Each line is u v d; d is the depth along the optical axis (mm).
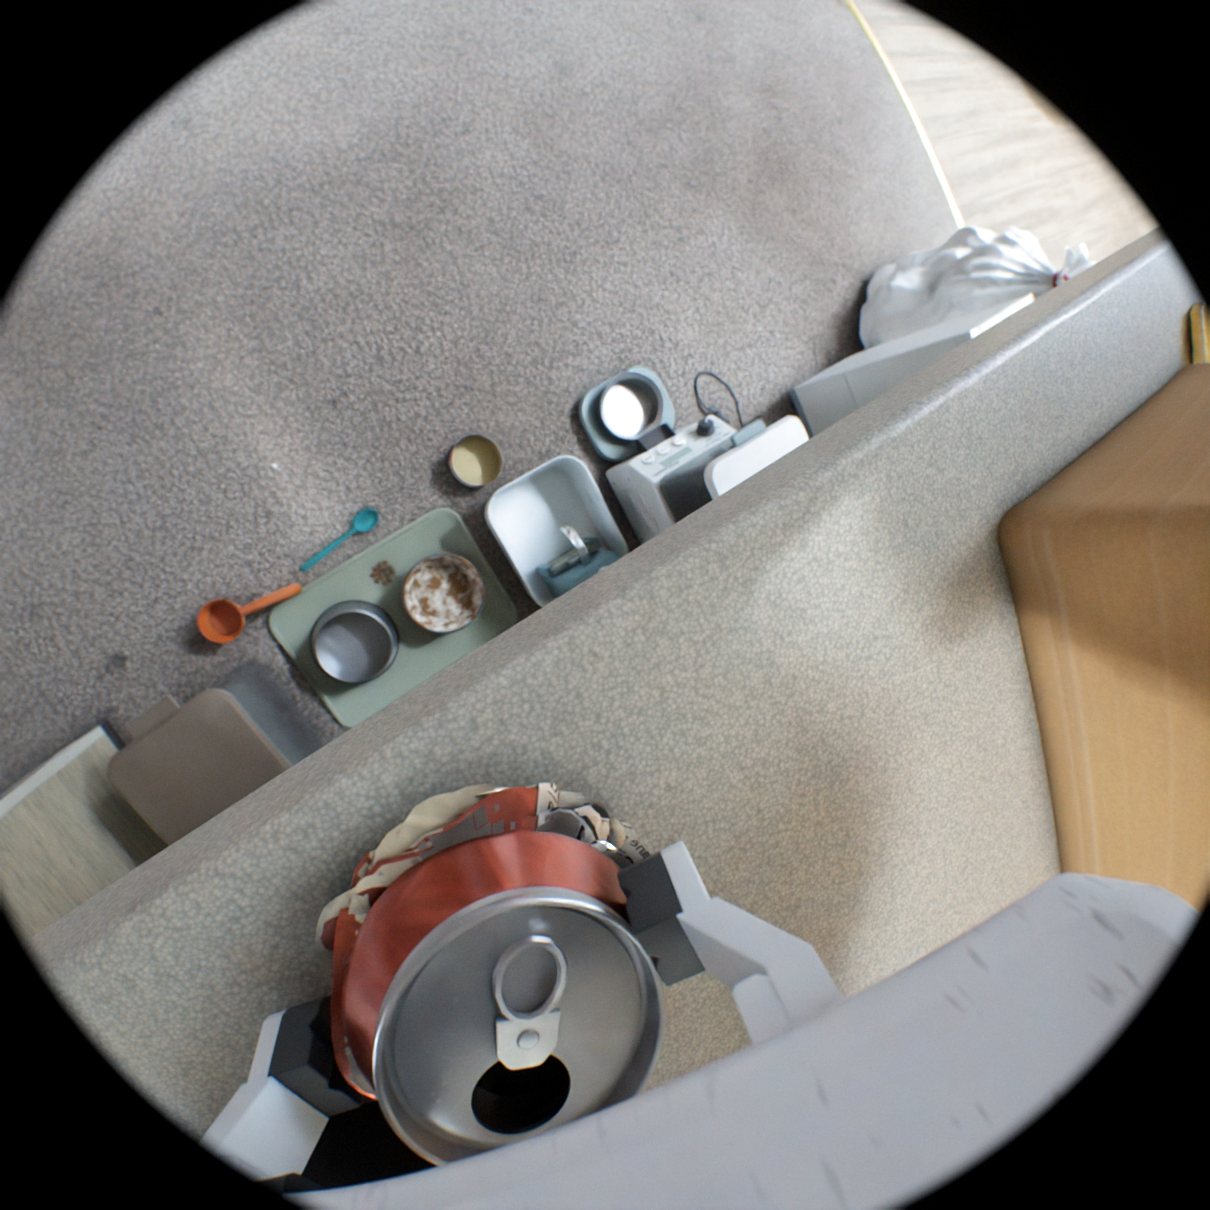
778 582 155
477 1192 60
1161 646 150
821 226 1222
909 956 194
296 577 931
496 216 979
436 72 909
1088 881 66
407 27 878
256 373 876
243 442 881
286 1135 92
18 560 774
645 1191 55
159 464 839
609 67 1016
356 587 964
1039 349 187
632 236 1072
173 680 877
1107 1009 51
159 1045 110
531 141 984
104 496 814
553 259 1024
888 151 1274
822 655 163
